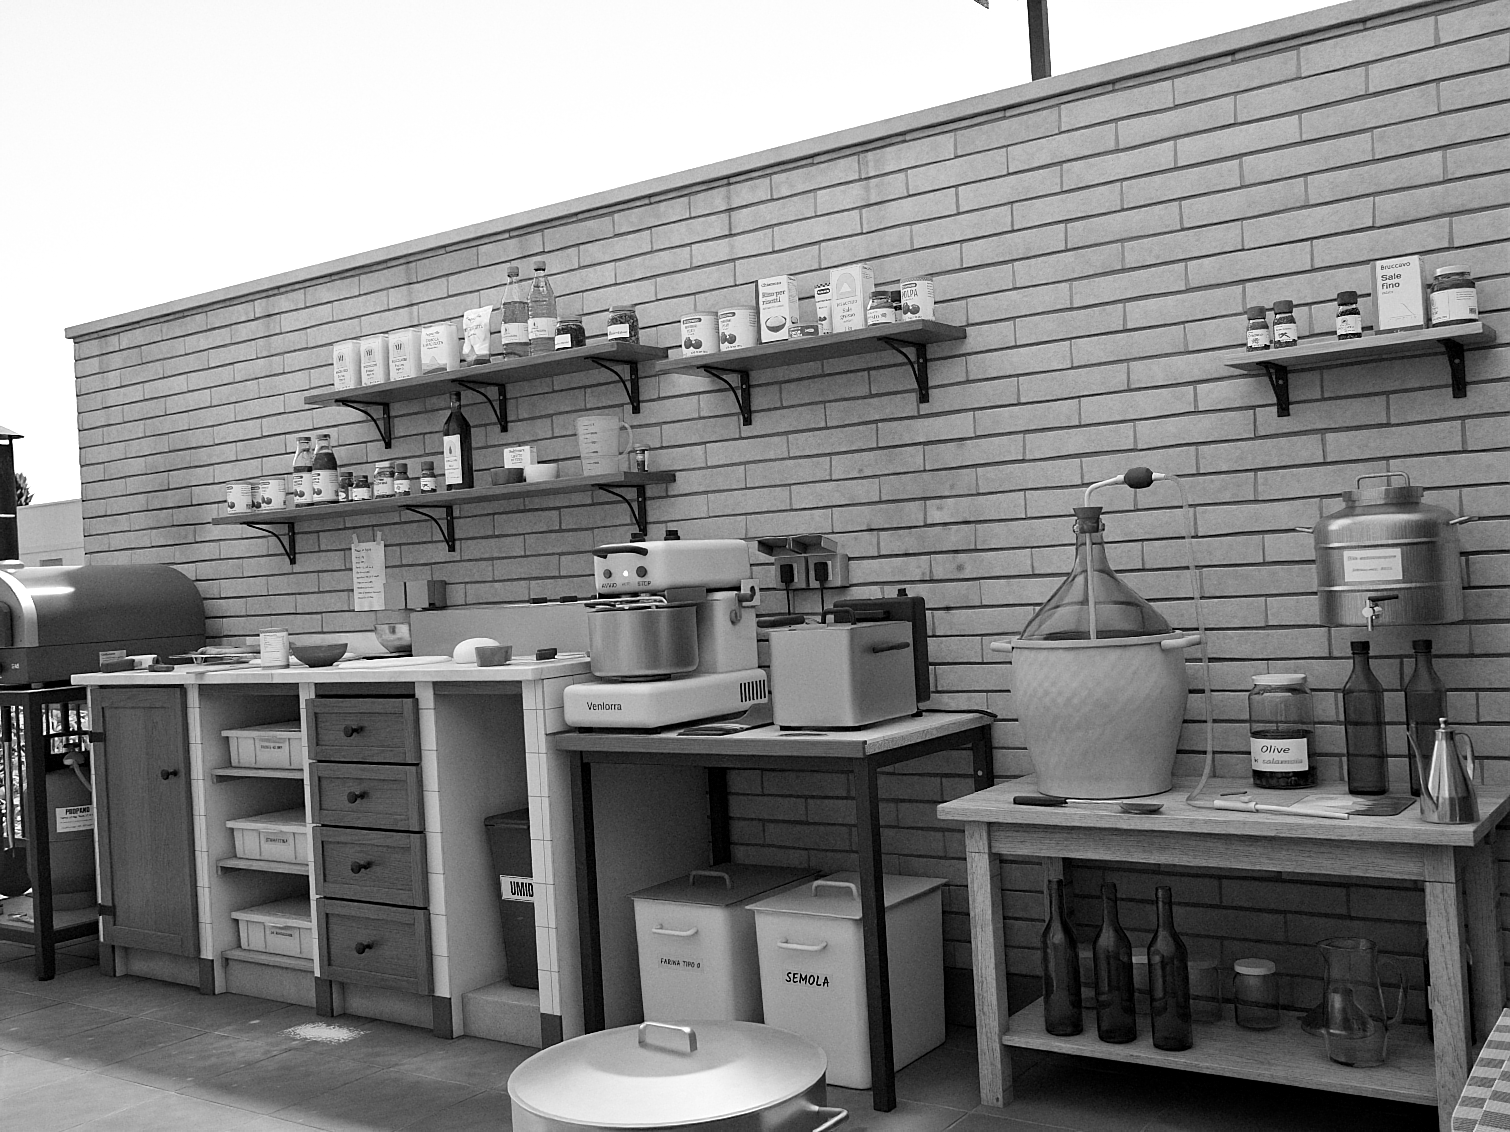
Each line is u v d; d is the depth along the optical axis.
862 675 3.152
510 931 3.692
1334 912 3.027
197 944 4.189
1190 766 3.187
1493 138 2.832
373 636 4.615
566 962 3.454
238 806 4.266
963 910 3.503
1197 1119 2.846
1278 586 3.075
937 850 3.539
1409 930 2.946
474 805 3.735
